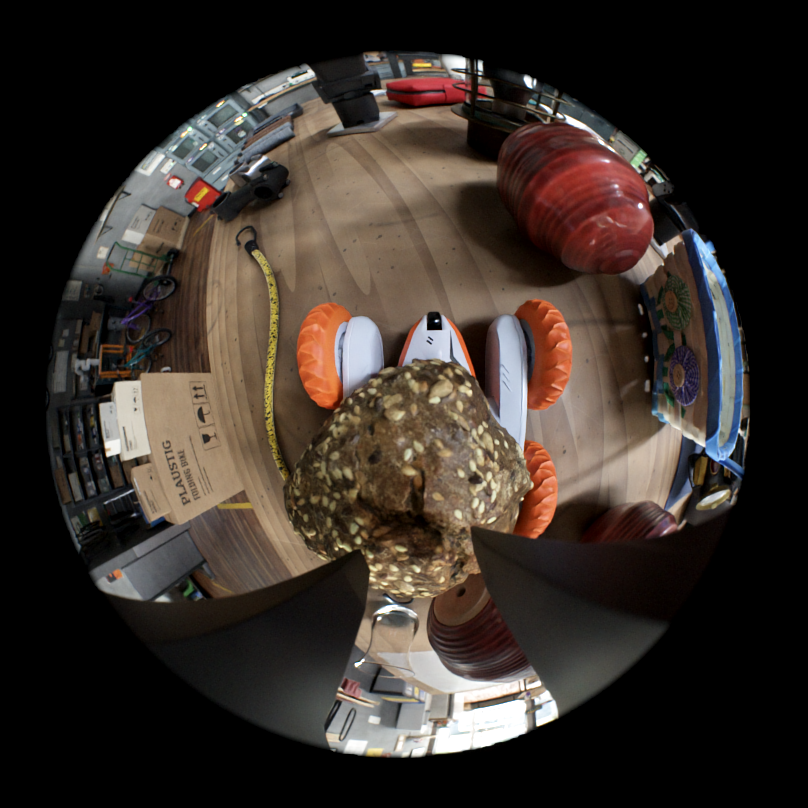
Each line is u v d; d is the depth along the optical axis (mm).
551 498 86
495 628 63
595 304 123
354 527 63
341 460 68
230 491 1127
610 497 132
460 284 142
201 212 1213
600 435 132
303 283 161
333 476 68
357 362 109
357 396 81
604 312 122
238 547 1384
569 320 130
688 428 54
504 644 53
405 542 59
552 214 67
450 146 121
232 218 167
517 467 82
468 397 78
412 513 64
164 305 1364
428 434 70
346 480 65
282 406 173
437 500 63
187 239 1264
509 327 100
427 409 73
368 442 70
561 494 142
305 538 72
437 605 101
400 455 68
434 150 125
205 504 890
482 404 85
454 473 68
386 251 148
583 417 135
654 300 83
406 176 136
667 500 108
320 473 70
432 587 65
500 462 77
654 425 116
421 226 141
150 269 1145
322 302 159
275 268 164
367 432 71
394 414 72
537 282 132
